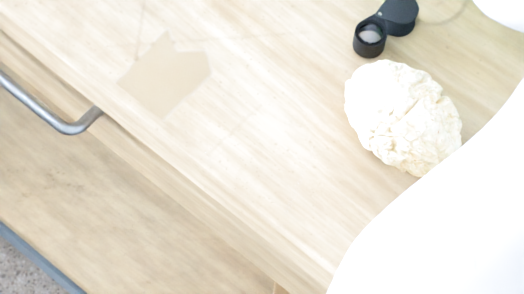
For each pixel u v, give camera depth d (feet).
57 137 5.907
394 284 2.203
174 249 5.729
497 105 3.598
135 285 5.657
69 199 5.795
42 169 5.844
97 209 5.783
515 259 2.171
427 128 3.320
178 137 3.518
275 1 3.692
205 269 5.700
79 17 3.643
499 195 2.190
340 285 2.287
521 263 2.173
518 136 2.216
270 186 3.475
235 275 5.696
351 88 3.441
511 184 2.189
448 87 3.613
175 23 3.650
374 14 3.617
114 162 5.873
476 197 2.203
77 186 5.821
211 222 3.964
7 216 5.751
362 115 3.391
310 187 3.480
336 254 3.411
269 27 3.659
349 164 3.510
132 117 3.553
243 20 3.664
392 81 3.346
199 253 5.727
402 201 2.291
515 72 3.640
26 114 5.943
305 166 3.502
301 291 3.872
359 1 3.704
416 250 2.206
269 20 3.668
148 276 5.676
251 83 3.590
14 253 6.390
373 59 3.636
